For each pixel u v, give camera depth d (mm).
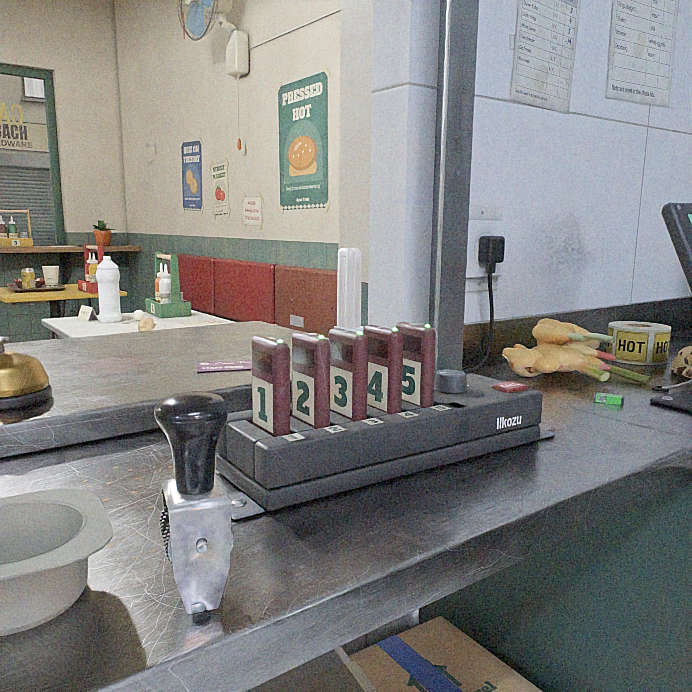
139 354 891
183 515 339
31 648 330
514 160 984
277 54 3144
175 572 344
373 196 916
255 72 3325
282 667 365
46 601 346
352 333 546
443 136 805
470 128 825
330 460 506
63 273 4870
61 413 615
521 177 1000
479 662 835
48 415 608
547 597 806
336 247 2921
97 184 4951
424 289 912
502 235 973
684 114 1258
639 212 1217
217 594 356
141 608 364
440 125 866
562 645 796
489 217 963
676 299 1326
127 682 310
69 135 4782
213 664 336
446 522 472
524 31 950
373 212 920
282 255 3300
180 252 4335
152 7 4275
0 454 584
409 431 548
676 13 1182
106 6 4801
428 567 428
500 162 966
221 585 356
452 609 947
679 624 674
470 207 935
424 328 581
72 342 974
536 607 822
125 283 5194
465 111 815
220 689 342
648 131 1192
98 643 334
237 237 3668
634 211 1206
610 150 1130
